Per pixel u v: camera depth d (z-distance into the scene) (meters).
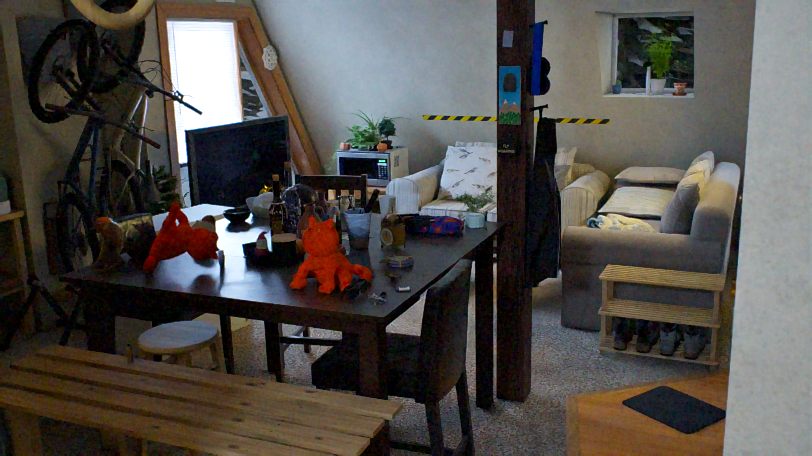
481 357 3.687
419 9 6.126
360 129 7.323
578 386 3.956
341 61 6.797
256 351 4.525
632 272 4.290
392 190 6.423
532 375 4.103
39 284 4.658
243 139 6.106
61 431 3.609
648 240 4.435
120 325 4.483
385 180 6.735
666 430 3.479
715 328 4.049
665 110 6.008
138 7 1.389
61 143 5.444
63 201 5.030
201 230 2.940
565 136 6.534
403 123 7.075
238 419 2.367
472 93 6.549
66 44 5.207
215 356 3.195
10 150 4.682
